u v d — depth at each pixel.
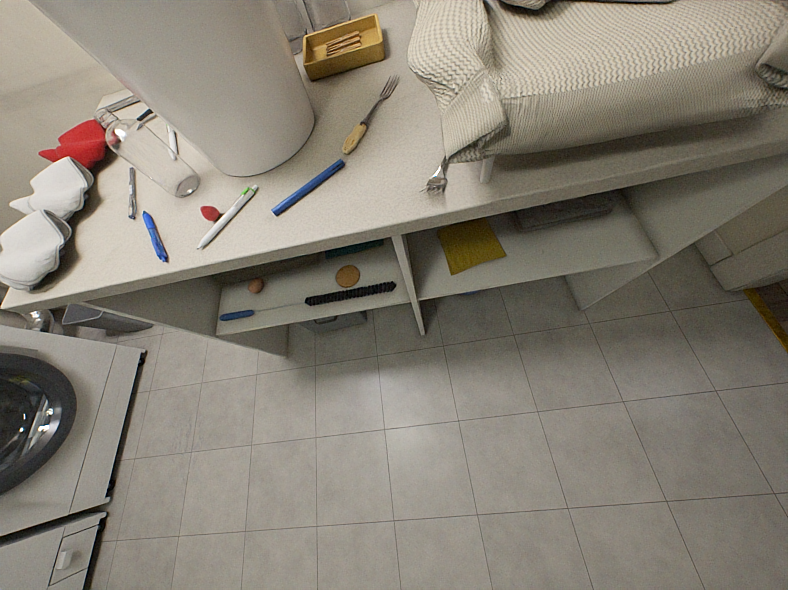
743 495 0.833
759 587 0.760
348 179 0.415
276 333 1.230
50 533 0.987
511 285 1.216
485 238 0.812
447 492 0.977
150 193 0.497
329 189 0.415
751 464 0.855
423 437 1.057
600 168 0.339
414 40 0.291
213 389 1.301
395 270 0.839
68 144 0.528
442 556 0.914
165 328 1.493
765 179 0.475
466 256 0.803
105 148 0.587
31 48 0.592
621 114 0.259
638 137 0.346
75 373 1.136
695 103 0.254
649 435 0.929
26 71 0.627
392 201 0.383
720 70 0.235
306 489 1.066
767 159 0.468
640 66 0.237
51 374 1.031
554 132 0.271
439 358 1.156
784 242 0.855
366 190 0.400
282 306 0.849
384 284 0.798
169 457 1.218
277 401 1.220
